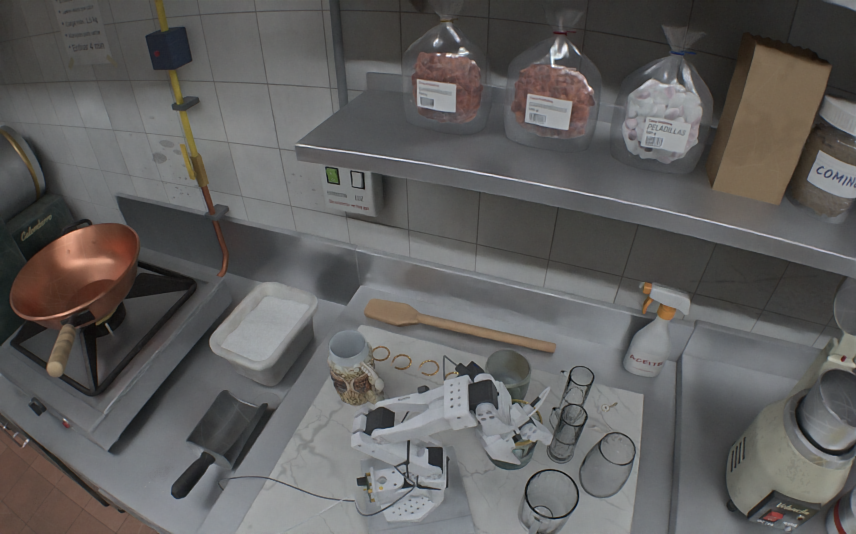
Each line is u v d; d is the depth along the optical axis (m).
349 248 1.100
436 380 0.920
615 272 0.917
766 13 0.540
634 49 0.650
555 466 0.777
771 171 0.534
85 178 1.364
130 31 0.930
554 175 0.595
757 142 0.520
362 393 0.844
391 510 0.692
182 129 1.073
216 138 1.054
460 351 0.974
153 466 0.878
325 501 0.731
